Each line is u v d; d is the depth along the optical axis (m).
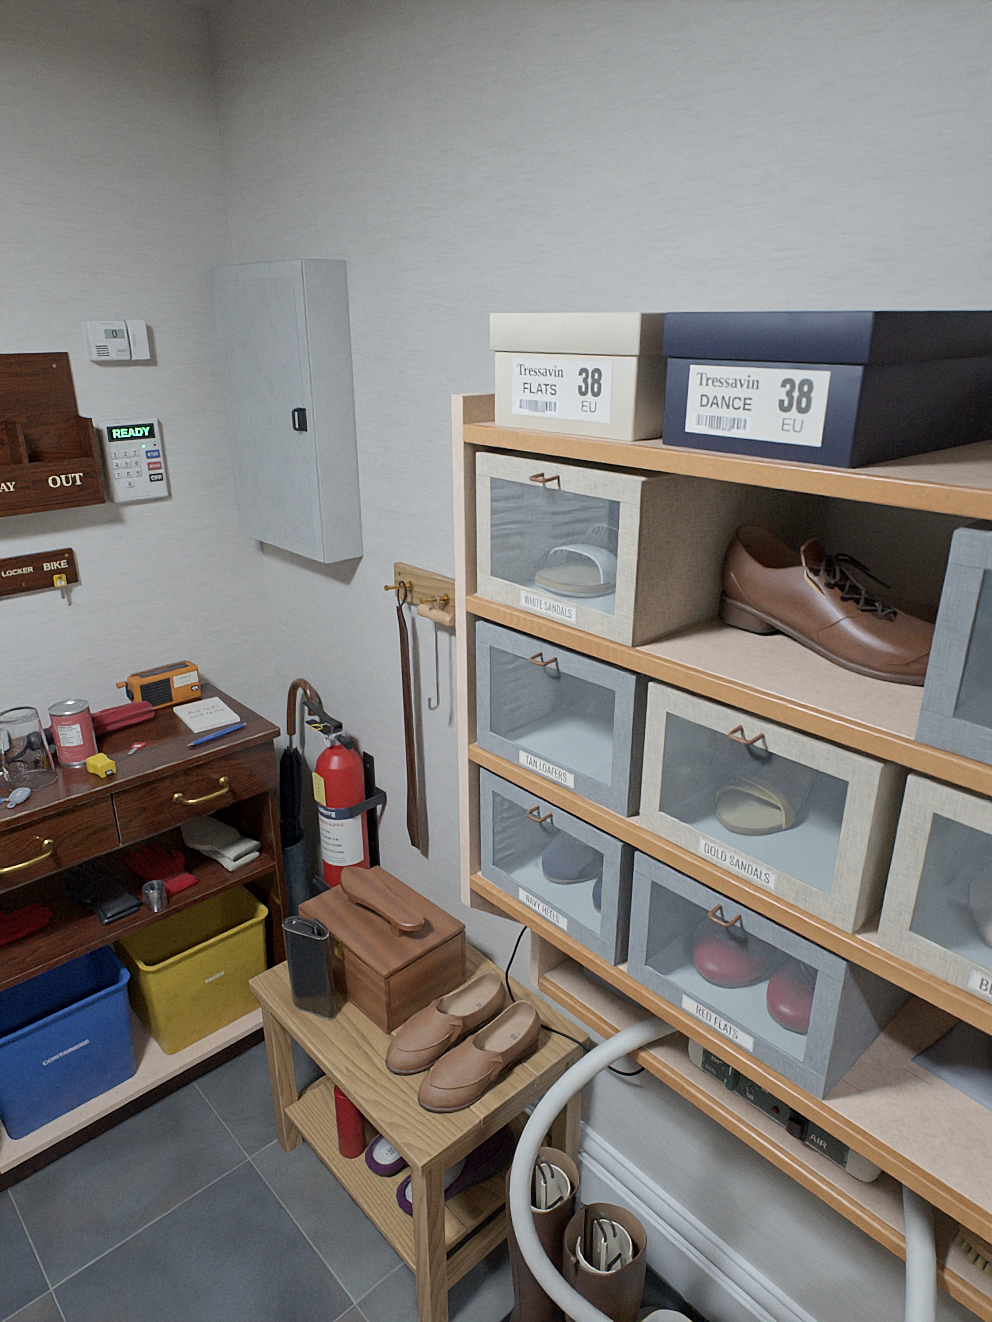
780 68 0.965
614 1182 1.697
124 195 1.742
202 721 1.907
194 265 1.868
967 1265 0.941
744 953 0.977
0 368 1.672
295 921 1.642
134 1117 1.991
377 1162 1.708
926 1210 0.955
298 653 2.155
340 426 1.708
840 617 0.809
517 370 0.896
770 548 0.922
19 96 1.586
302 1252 1.703
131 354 1.828
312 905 1.756
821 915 0.778
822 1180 1.032
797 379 0.683
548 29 1.173
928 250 0.902
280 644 2.215
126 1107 1.976
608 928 0.997
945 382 0.728
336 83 1.519
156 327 1.850
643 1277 1.301
